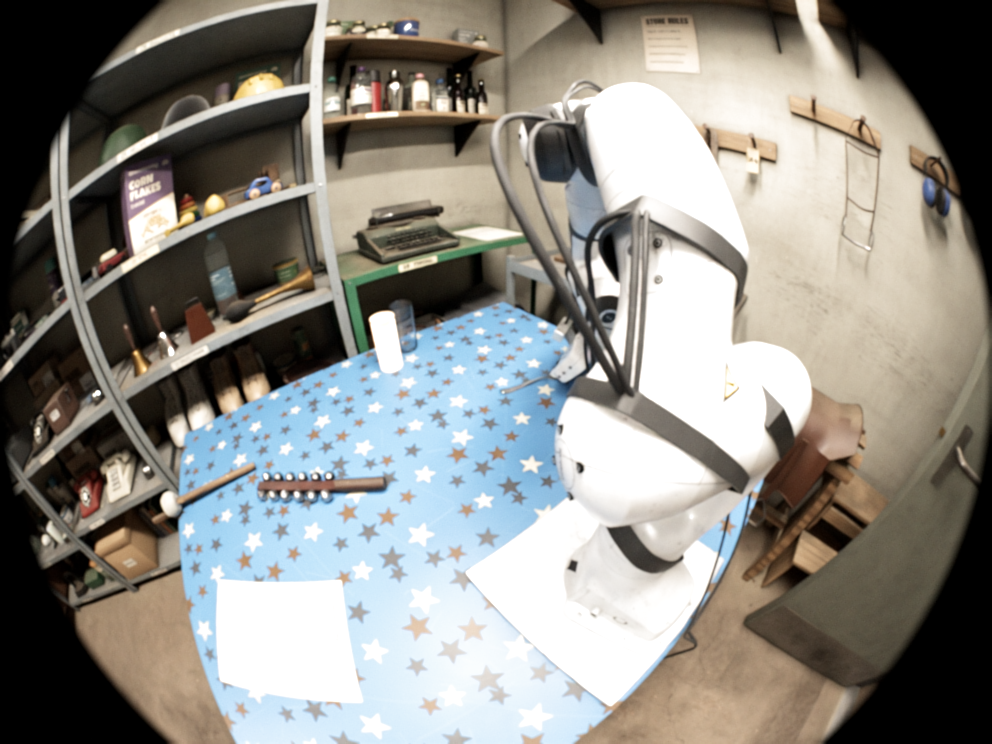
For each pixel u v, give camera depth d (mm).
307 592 366
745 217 817
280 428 683
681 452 146
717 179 162
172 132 314
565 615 349
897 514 197
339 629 324
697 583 356
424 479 586
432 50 875
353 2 580
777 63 349
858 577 267
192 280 840
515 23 1004
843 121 275
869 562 246
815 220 587
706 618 741
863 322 538
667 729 391
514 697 256
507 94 1340
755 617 604
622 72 854
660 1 473
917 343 315
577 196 421
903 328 371
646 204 168
